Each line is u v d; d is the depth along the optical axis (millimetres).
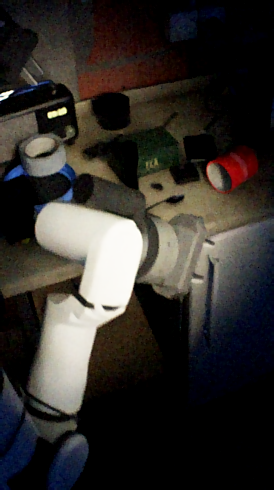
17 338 2018
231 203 1168
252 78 1223
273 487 1551
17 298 1119
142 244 617
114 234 548
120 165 1203
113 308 573
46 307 597
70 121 1303
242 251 1239
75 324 575
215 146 1307
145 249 617
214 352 1514
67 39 1318
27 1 1212
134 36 1401
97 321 578
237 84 1498
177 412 1763
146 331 1644
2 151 1262
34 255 1087
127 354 1587
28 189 1030
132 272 586
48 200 1204
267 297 1416
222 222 1134
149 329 1649
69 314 568
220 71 1526
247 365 1648
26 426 505
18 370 1914
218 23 1343
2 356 1961
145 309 1728
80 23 1319
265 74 1189
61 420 600
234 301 1370
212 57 1531
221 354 1537
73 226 576
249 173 1175
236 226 1158
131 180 1154
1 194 1036
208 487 1569
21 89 1223
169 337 1437
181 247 703
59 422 599
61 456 551
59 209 603
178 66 1513
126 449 1677
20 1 1206
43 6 1235
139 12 1357
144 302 1749
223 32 1334
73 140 1348
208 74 1516
